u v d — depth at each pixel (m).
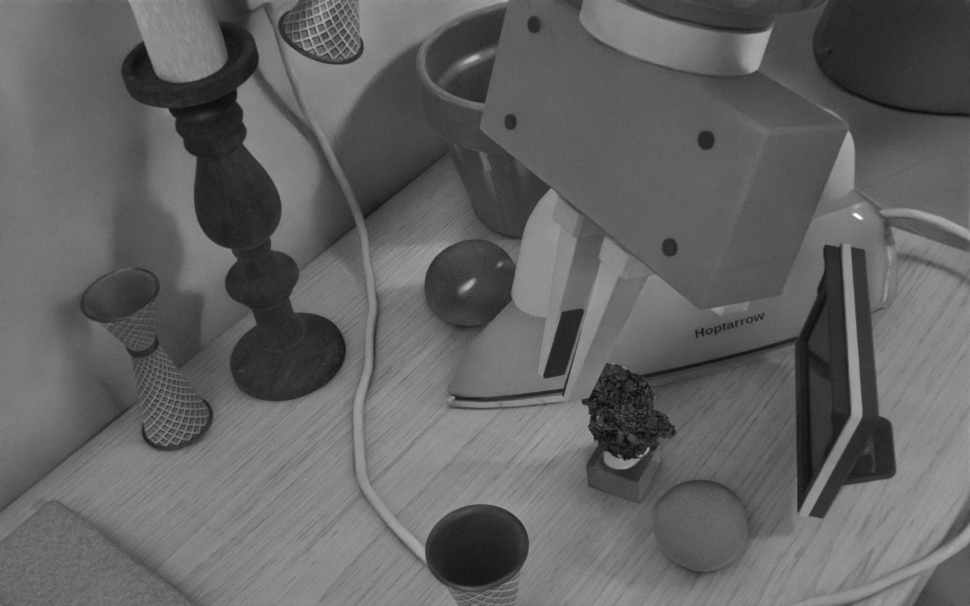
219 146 0.635
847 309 0.603
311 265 0.838
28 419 0.698
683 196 0.375
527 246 0.658
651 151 0.384
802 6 0.359
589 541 0.636
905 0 1.023
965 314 0.725
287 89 0.765
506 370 0.698
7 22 0.595
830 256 0.635
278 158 0.782
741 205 0.357
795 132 0.351
